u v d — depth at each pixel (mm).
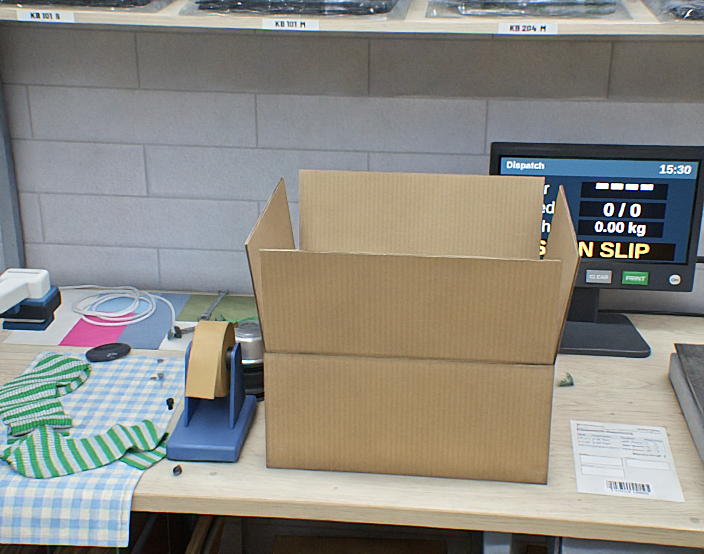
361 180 1865
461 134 2138
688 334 2124
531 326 1536
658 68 2058
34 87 2189
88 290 2307
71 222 2286
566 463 1693
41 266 2329
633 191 1991
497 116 2118
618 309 2240
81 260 2315
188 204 2247
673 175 1974
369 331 1566
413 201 1865
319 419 1633
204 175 2220
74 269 2324
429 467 1644
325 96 2139
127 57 2148
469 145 2144
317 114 2152
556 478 1654
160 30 2124
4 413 1815
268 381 1618
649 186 1985
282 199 1823
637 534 1557
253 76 2137
